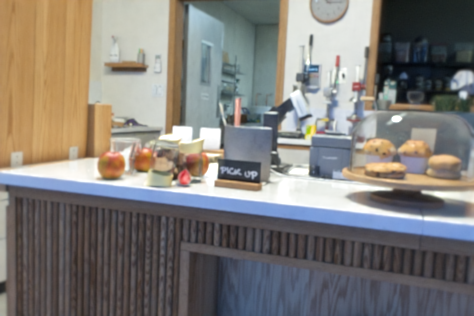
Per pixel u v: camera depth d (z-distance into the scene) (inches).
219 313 49.81
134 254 43.36
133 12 164.75
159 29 162.06
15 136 49.33
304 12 145.41
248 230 39.46
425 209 37.06
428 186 34.56
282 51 148.08
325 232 37.19
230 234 40.11
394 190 39.99
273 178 50.19
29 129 51.13
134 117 168.38
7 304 49.59
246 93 342.92
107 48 169.47
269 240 39.02
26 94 50.12
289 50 147.99
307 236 38.05
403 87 213.57
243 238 39.73
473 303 41.54
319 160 51.66
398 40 222.81
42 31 51.30
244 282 48.55
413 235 35.03
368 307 44.60
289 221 38.07
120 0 166.00
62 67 55.03
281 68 148.67
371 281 44.29
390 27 223.46
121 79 168.73
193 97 176.31
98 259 44.71
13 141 49.14
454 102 119.25
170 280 42.39
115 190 42.00
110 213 44.02
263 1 277.68
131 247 43.75
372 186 47.84
